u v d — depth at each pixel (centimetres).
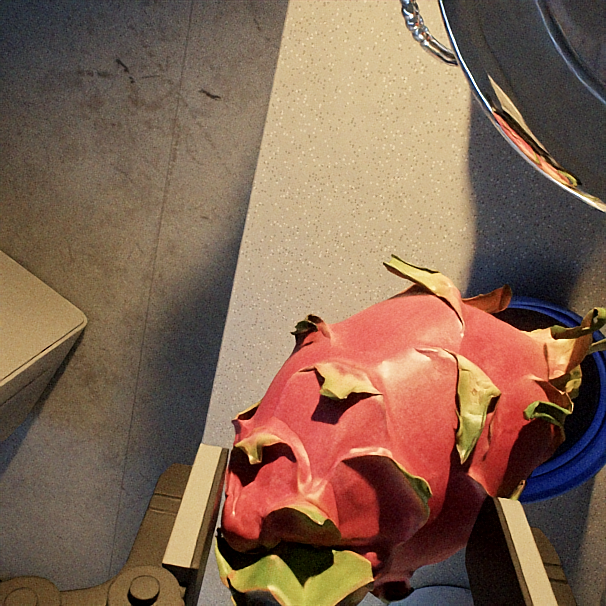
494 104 22.0
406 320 16.7
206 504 12.8
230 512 14.1
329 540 13.8
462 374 15.2
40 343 142.9
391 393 15.0
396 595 16.3
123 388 169.1
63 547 191.9
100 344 165.8
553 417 17.0
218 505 14.5
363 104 47.4
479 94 22.0
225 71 137.4
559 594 12.8
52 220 156.4
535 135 22.0
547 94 21.8
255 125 140.1
